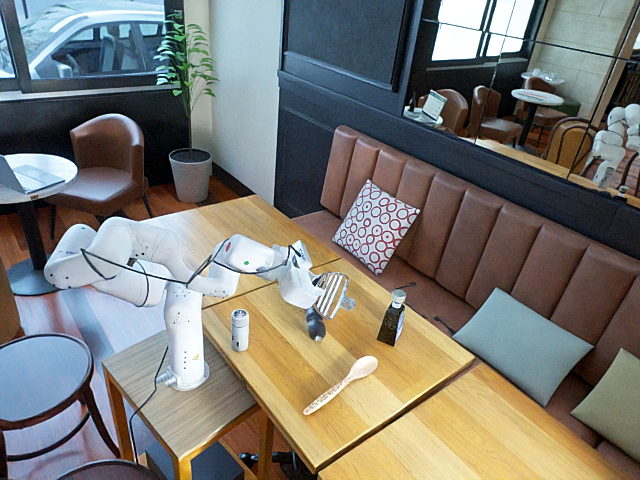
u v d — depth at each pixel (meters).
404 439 1.156
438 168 2.156
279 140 3.216
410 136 2.270
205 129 3.969
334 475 1.057
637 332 1.561
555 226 1.756
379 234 2.212
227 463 1.602
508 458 1.139
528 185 1.857
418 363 1.385
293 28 2.748
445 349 1.449
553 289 1.760
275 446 1.950
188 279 1.054
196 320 1.221
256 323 1.466
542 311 1.808
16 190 2.261
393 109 2.327
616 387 1.544
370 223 2.255
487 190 2.024
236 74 3.441
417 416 1.220
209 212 2.052
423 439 1.161
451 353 1.436
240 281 1.644
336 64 2.538
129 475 1.329
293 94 2.951
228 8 3.292
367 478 1.058
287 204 3.336
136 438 1.919
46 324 2.423
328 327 1.483
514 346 1.745
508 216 1.851
